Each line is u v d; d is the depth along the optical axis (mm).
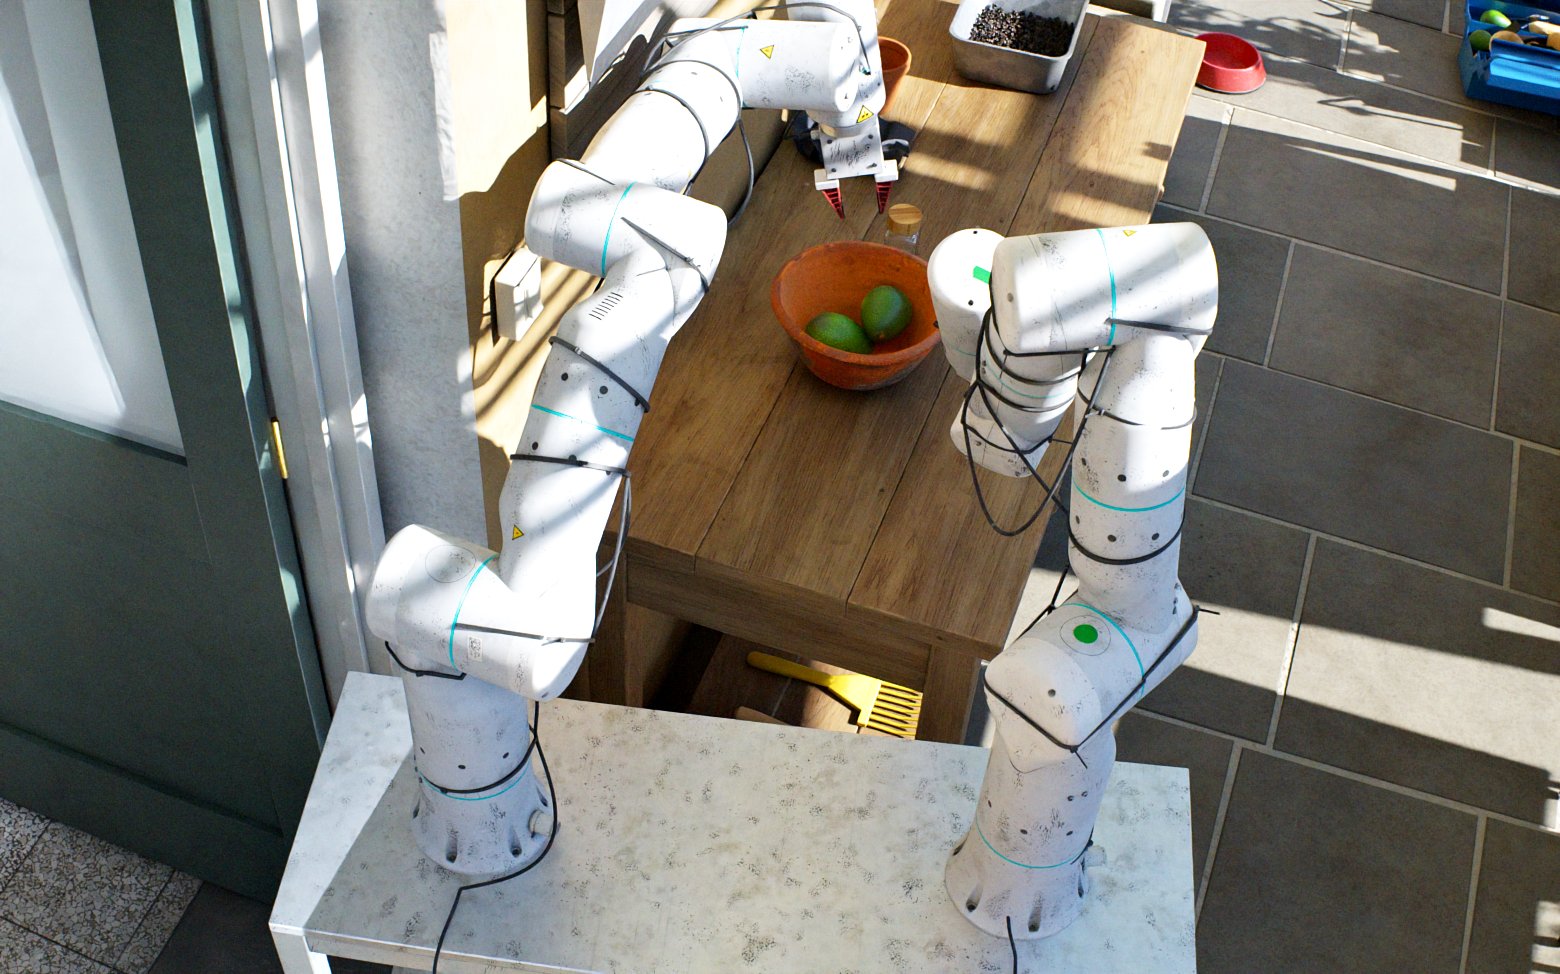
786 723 2956
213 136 1768
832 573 2271
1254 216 4265
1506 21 4737
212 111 1752
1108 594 1690
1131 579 1668
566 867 2001
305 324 1920
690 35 2028
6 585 2484
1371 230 4255
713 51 1985
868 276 2562
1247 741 3183
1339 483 3645
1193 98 4610
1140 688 1729
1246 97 4630
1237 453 3692
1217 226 4228
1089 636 1707
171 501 2172
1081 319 1513
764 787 2089
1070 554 1708
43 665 2604
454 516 2171
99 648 2507
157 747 2646
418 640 1742
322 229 1831
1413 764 3154
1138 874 2023
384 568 1740
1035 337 1524
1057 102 3028
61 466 2206
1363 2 5034
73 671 2581
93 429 2150
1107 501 1620
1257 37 4849
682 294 1746
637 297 1732
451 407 2040
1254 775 3128
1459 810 3087
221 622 2344
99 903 2838
